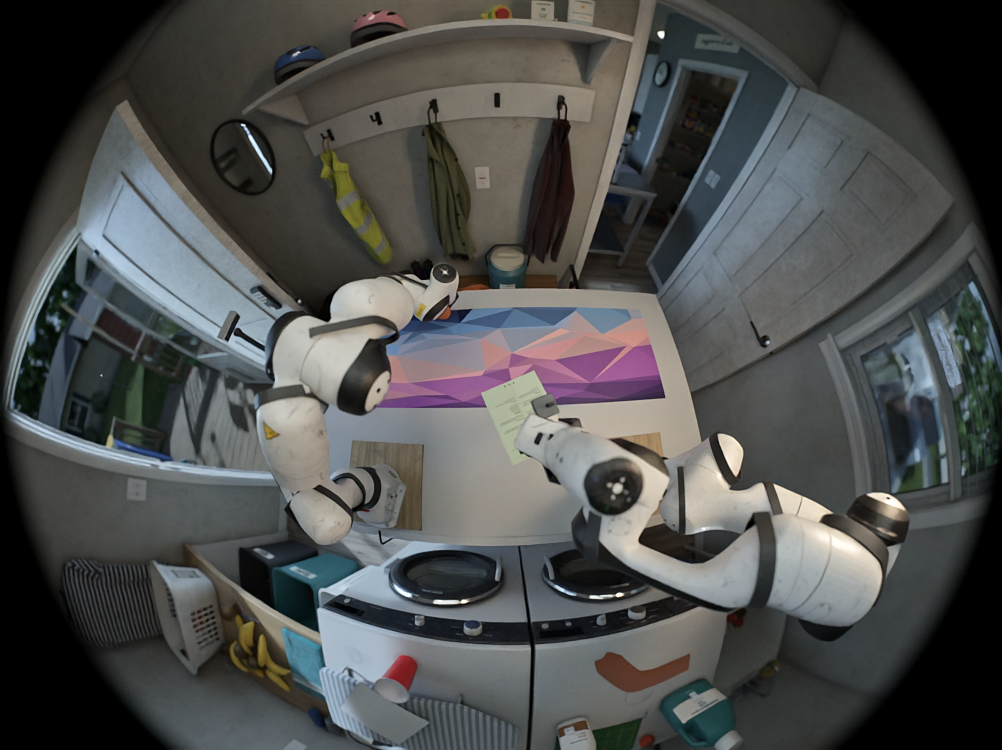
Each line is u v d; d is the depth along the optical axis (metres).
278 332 0.234
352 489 0.440
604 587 0.599
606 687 0.292
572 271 1.376
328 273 1.382
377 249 1.091
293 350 0.237
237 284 0.564
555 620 0.491
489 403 0.792
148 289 0.340
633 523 0.237
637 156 1.892
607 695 0.276
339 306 0.282
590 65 0.381
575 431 0.320
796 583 0.069
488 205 1.043
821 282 0.407
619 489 0.205
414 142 0.701
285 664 0.281
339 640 0.349
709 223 1.030
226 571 0.586
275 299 0.699
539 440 0.346
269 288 0.639
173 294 0.449
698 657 0.284
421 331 0.914
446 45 0.343
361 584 0.607
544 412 0.405
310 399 0.254
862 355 0.309
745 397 0.968
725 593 0.121
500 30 0.255
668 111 1.157
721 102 0.975
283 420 0.211
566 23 0.197
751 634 0.397
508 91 0.518
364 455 0.711
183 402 1.642
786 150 0.334
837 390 0.411
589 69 0.398
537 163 0.823
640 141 1.737
